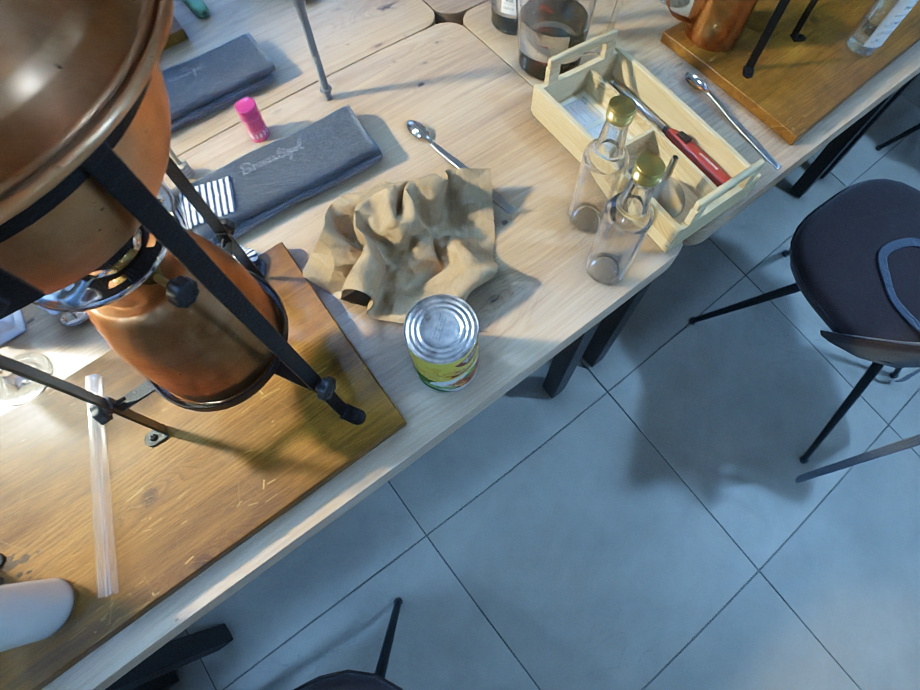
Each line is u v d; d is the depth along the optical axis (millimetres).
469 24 846
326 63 799
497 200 703
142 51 194
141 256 326
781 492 1306
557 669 1134
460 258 632
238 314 324
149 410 559
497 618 1173
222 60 753
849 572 1233
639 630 1172
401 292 646
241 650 1118
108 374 572
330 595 1175
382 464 569
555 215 702
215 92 731
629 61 754
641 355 1438
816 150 806
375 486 580
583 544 1244
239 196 657
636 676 1133
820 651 1162
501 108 773
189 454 543
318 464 546
